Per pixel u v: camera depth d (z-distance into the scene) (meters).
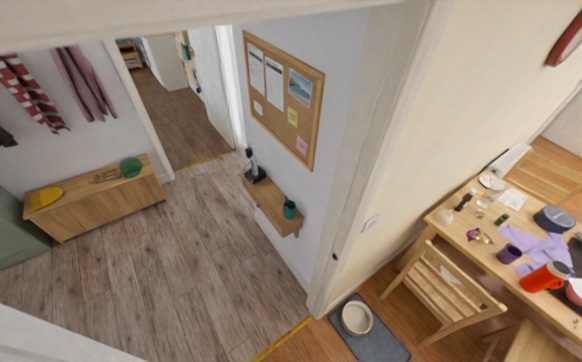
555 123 3.539
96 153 2.191
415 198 1.311
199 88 3.685
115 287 1.966
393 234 1.581
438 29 0.460
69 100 1.856
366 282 2.064
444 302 1.541
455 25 0.518
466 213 1.668
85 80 1.763
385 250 1.787
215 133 3.491
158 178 2.695
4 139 1.657
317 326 1.820
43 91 1.678
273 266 2.135
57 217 2.029
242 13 0.256
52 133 1.919
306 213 1.404
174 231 2.346
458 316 1.487
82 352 0.568
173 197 2.640
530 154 1.930
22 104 1.636
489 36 0.643
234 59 2.396
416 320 1.872
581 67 1.890
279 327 1.807
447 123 0.871
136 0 0.199
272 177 1.627
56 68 1.709
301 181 1.293
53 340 0.518
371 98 0.594
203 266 2.113
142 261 2.126
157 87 4.423
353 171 0.761
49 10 0.176
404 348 1.736
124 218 2.430
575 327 1.190
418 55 0.488
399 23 0.471
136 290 1.956
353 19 0.651
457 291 1.291
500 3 0.571
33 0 0.168
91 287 1.960
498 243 1.511
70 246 2.201
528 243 1.513
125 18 0.205
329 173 1.042
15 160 1.888
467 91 0.793
